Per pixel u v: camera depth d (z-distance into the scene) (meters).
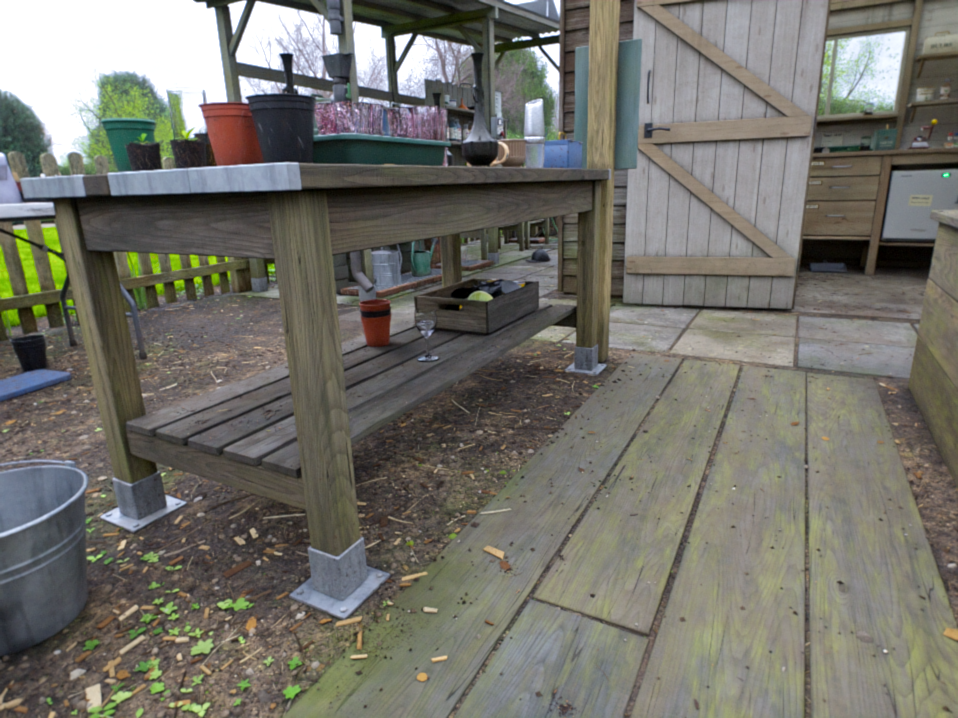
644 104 3.268
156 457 1.318
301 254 0.930
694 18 3.082
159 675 0.959
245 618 1.079
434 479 1.566
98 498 1.523
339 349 1.028
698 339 2.825
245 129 0.992
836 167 4.308
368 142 1.081
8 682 0.955
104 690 0.932
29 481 1.160
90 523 1.408
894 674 0.915
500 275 4.954
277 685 0.934
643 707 0.870
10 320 3.629
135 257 6.701
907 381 2.185
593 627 1.031
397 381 1.552
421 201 1.222
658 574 1.159
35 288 4.961
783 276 3.283
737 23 3.028
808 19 2.930
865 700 0.872
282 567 1.221
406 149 1.193
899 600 1.071
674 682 0.911
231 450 1.171
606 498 1.444
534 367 2.487
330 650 1.002
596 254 2.292
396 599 1.117
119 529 1.377
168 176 0.979
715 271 3.368
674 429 1.824
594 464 1.616
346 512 1.093
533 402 2.090
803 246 5.069
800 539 1.257
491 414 1.992
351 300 4.046
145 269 3.836
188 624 1.069
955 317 1.622
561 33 3.544
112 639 1.039
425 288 4.454
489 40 5.079
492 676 0.934
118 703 0.909
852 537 1.260
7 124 16.918
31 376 2.487
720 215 3.300
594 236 2.250
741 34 3.036
